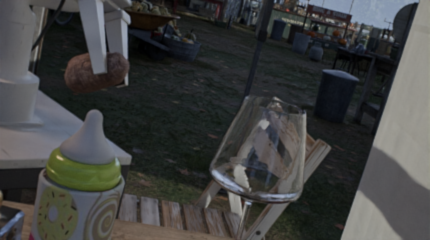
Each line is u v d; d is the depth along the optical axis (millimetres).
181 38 8188
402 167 1379
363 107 6298
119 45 623
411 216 1282
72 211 464
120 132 3719
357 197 1582
